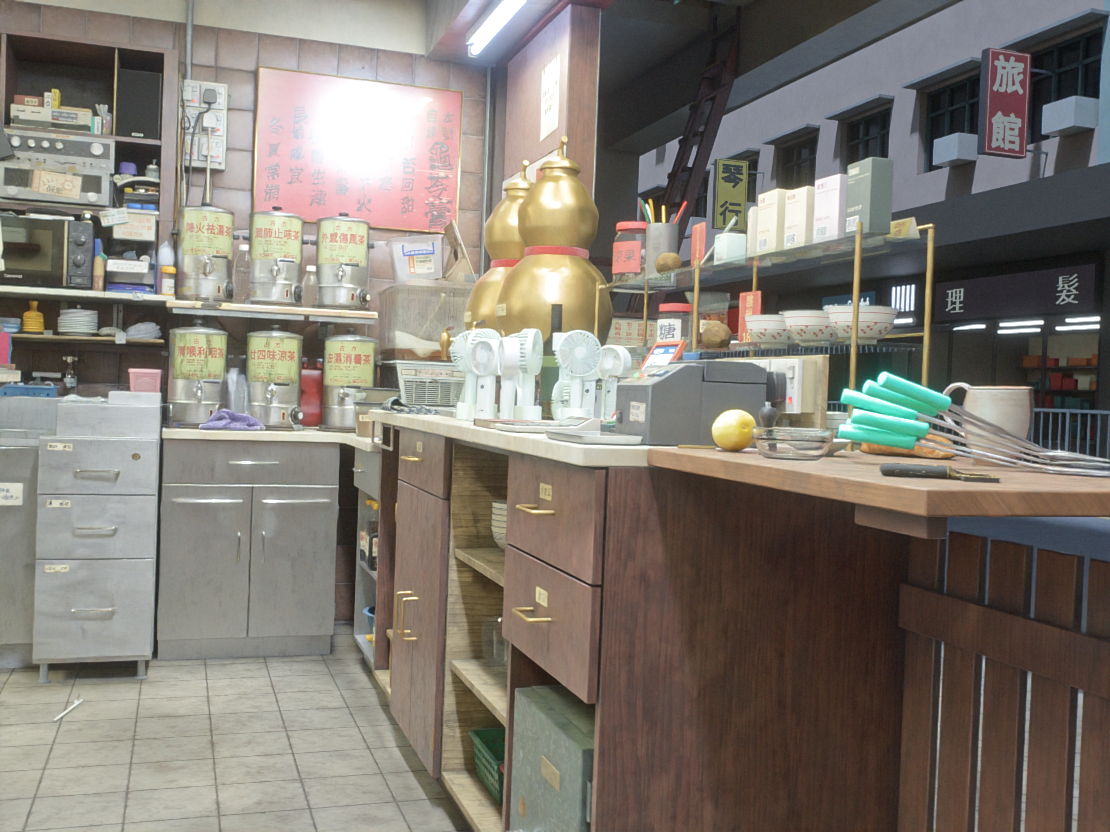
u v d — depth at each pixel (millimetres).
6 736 3013
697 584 1688
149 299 3964
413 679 2811
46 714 3220
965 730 1653
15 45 4068
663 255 2577
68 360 4162
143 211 4084
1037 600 1523
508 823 2089
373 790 2716
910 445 1403
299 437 3922
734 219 2272
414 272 4234
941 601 1688
